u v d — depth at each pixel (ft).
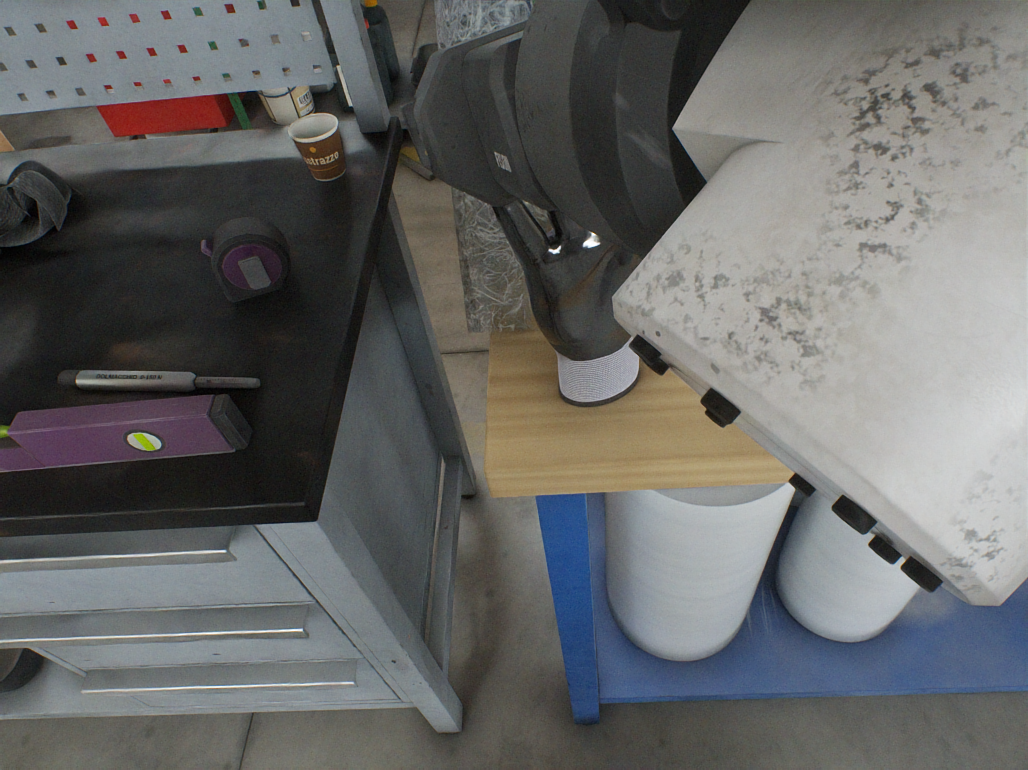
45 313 2.293
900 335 0.219
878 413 0.220
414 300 3.484
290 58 2.679
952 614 3.676
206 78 2.739
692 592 2.938
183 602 2.508
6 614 2.598
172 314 2.229
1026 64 0.218
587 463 1.633
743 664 3.612
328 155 2.567
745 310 0.242
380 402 3.268
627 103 0.416
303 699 3.471
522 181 0.697
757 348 0.235
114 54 2.665
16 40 2.623
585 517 2.055
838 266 0.229
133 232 2.553
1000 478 0.221
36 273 2.444
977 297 0.214
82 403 2.008
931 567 0.249
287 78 2.740
